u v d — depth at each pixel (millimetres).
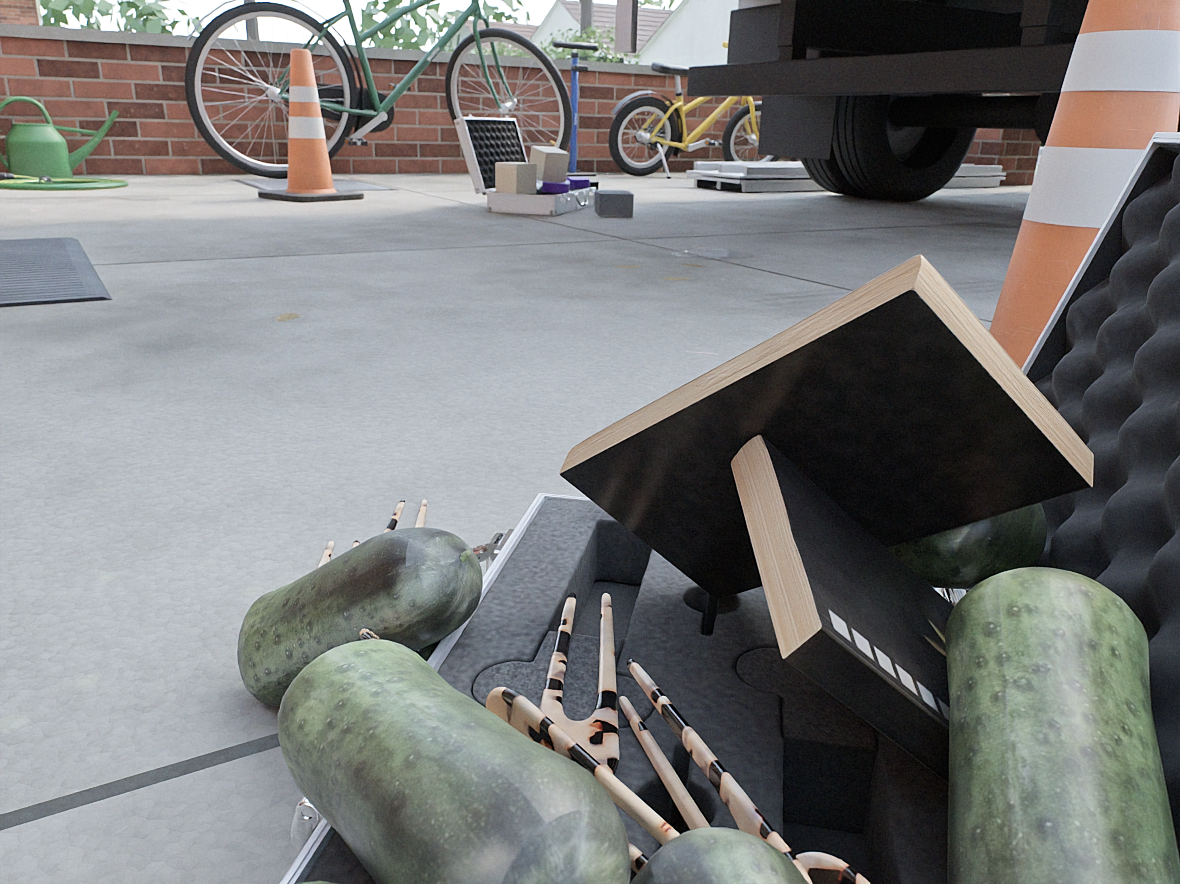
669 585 434
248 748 405
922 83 2326
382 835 204
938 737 267
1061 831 207
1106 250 426
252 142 3743
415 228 2275
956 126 3281
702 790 303
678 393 348
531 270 1688
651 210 2910
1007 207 3406
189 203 2735
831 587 273
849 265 1857
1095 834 205
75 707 424
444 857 188
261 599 423
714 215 2805
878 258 1969
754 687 358
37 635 481
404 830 198
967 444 308
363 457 743
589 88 4745
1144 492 316
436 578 358
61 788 373
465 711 230
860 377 300
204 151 3926
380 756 220
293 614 395
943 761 272
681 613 409
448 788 199
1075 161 770
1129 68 736
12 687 437
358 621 367
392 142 4319
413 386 943
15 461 715
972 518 335
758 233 2372
